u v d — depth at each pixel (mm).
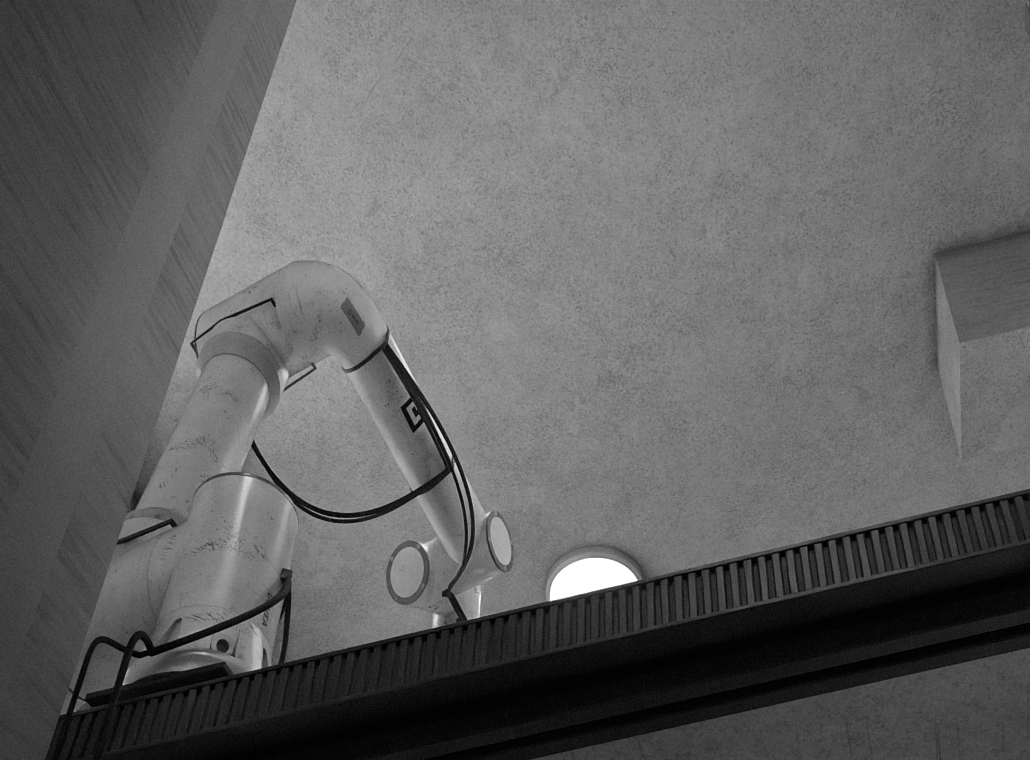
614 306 2937
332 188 2654
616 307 2940
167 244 966
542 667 907
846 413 3243
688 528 3472
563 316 2941
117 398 863
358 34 2436
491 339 2964
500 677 909
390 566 1687
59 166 832
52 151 826
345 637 3630
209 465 1314
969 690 1035
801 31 2527
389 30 2437
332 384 3005
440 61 2490
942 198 2830
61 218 825
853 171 2759
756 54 2550
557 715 912
